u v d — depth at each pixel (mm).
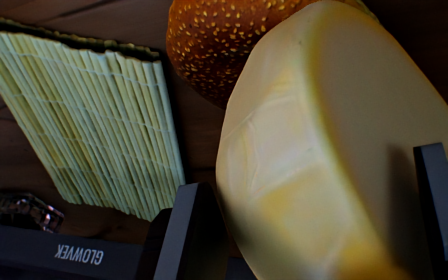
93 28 318
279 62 149
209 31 243
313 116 136
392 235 137
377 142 153
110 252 391
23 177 557
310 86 140
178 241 142
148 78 324
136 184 469
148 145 404
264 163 142
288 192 139
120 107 365
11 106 406
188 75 275
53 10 313
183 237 143
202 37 248
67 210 607
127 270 379
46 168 495
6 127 465
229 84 275
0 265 425
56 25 324
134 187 477
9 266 422
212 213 160
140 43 319
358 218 131
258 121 146
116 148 420
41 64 346
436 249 120
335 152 134
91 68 331
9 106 411
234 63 259
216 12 237
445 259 121
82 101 376
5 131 473
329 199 133
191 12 244
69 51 320
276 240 144
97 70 330
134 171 449
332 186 132
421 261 143
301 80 141
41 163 512
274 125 142
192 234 143
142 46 320
